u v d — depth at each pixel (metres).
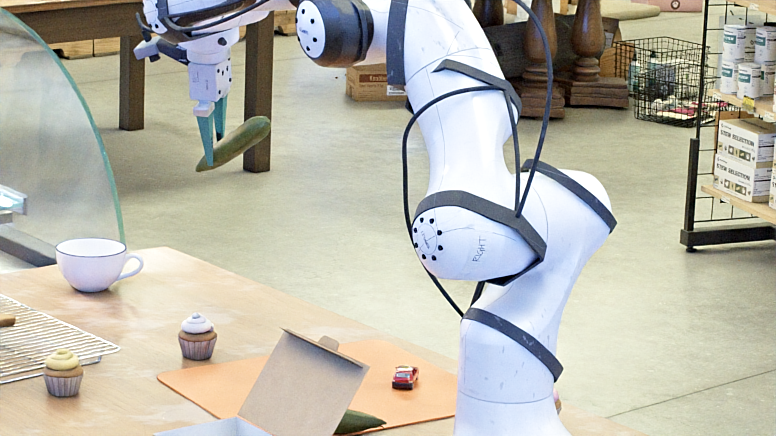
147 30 3.031
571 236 2.427
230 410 2.814
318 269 6.792
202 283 3.383
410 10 2.471
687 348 6.148
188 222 7.283
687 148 8.719
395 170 8.136
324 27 2.518
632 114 9.335
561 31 9.544
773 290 6.760
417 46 2.456
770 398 5.746
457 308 2.506
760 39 6.919
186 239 7.072
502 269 2.387
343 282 6.663
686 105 9.213
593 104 9.409
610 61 9.958
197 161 8.153
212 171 8.006
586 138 8.821
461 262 2.350
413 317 6.339
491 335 2.427
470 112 2.421
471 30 2.466
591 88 9.395
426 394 2.908
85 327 3.139
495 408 2.441
